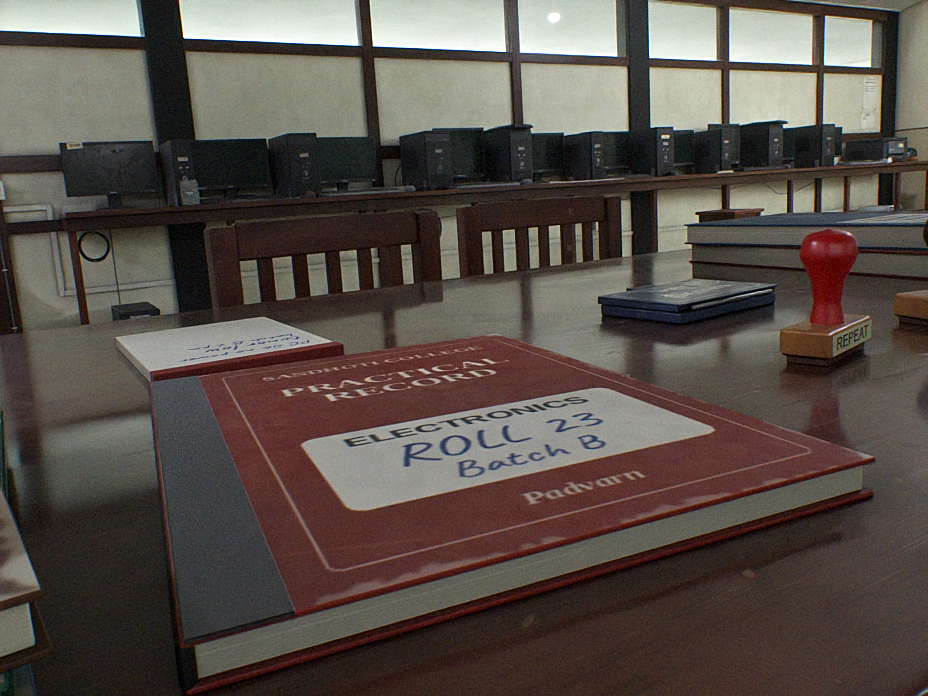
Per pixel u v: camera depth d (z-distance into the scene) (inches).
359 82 187.37
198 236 171.54
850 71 280.36
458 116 202.20
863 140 274.14
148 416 15.51
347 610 7.07
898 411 12.84
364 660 6.86
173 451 11.46
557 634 7.07
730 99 252.22
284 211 158.15
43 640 5.49
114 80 160.38
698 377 15.83
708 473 9.33
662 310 21.97
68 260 160.03
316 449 11.17
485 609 7.57
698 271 33.69
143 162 157.39
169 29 163.53
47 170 155.44
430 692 6.36
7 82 150.95
